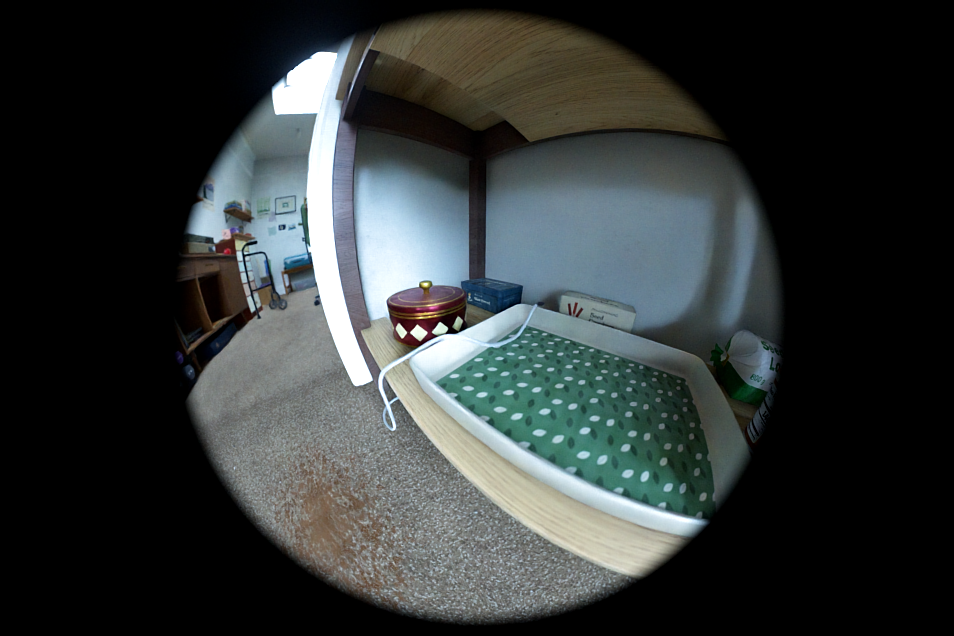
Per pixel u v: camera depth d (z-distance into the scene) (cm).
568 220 38.8
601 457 10.3
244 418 17.5
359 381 44.4
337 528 9.6
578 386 19.4
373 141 27.0
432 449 29.6
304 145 116.1
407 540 11.9
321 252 28.8
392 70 10.6
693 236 17.7
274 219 144.1
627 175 23.7
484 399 18.5
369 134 25.1
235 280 60.0
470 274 61.4
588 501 6.6
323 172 21.6
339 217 24.1
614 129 17.4
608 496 5.2
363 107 16.0
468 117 31.2
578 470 9.8
